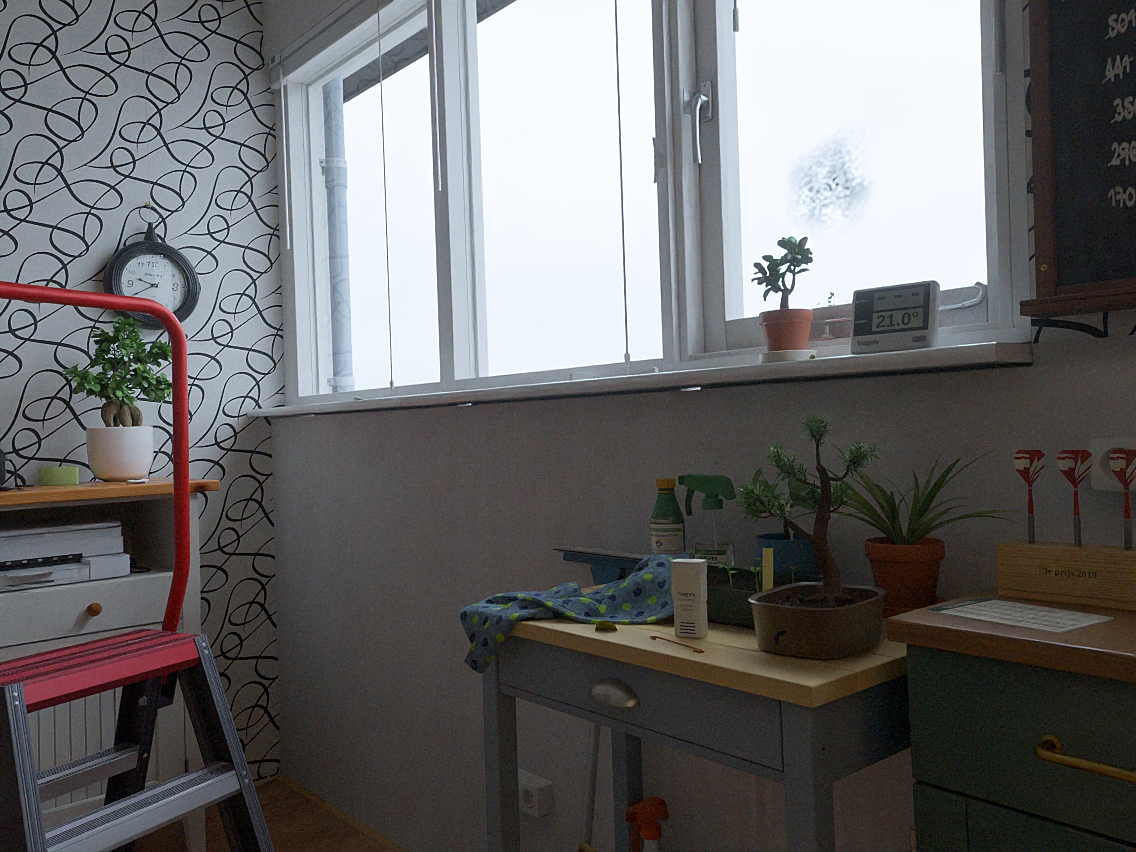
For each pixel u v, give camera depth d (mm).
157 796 1605
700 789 1494
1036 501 1211
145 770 1867
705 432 1627
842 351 1455
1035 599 1035
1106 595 985
